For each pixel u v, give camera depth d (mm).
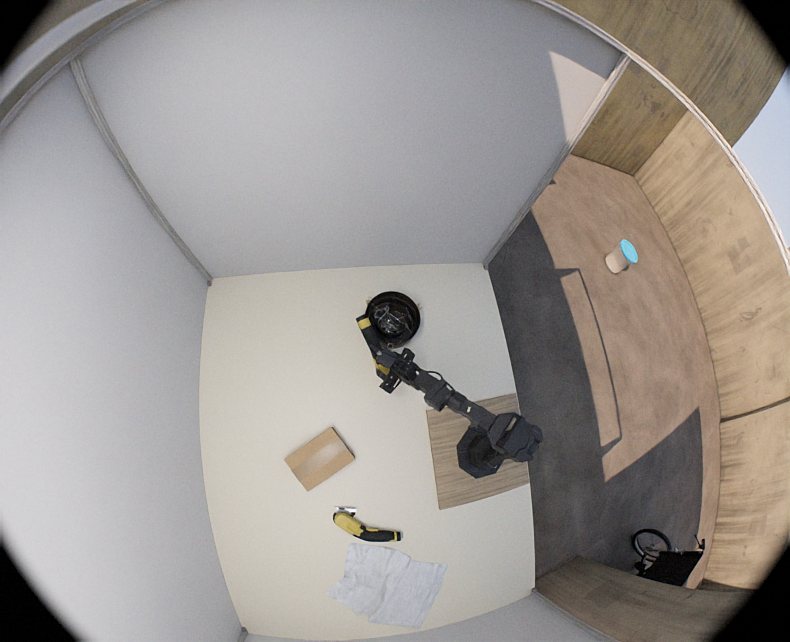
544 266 2282
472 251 1202
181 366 809
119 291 505
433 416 996
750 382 1490
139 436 503
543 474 1598
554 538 1396
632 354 2081
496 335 1174
